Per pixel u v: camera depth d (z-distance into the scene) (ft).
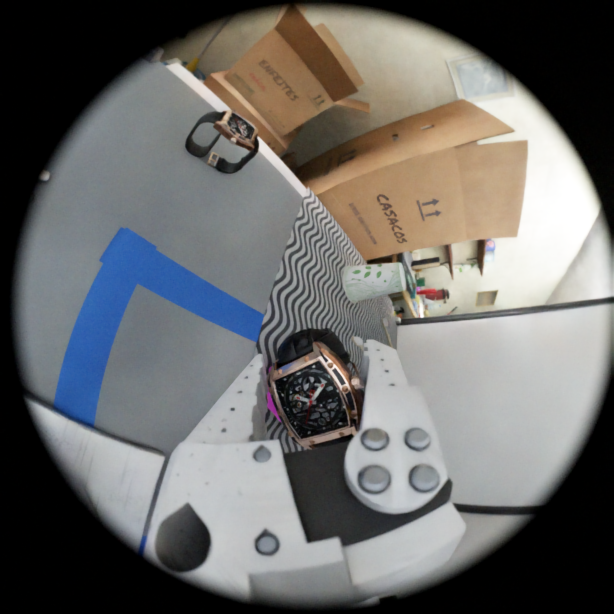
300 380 0.293
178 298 0.499
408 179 2.227
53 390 0.190
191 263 0.538
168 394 0.436
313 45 1.023
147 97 0.324
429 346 2.006
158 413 0.400
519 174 1.402
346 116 2.909
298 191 1.020
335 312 1.171
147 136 0.370
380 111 2.654
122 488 0.236
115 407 0.310
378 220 3.056
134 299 0.394
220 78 1.424
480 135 1.371
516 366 1.319
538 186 2.505
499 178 1.618
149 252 0.429
